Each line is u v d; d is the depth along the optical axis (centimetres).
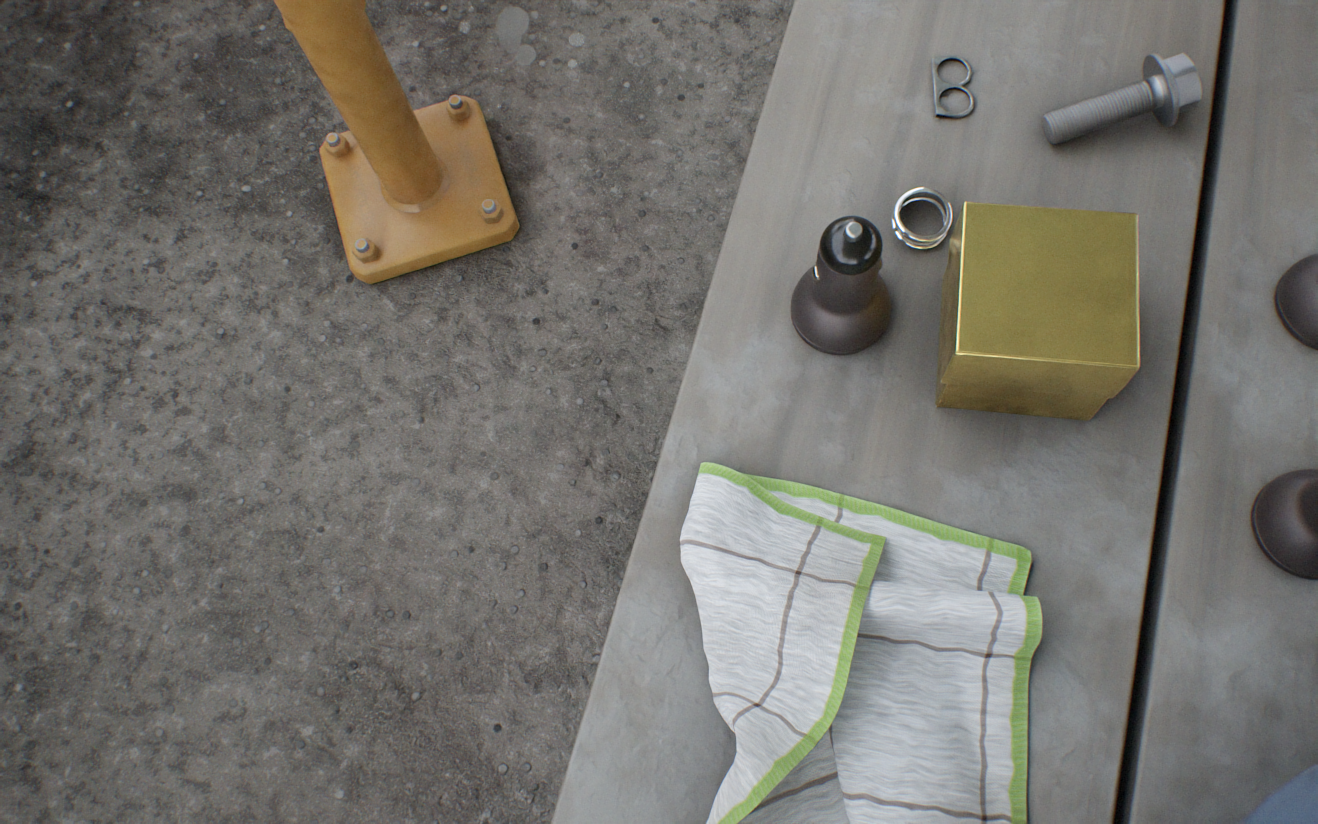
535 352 141.2
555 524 132.9
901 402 37.2
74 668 130.9
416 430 138.5
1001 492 35.8
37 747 127.9
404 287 145.9
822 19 42.9
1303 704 32.9
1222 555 34.6
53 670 131.0
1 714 129.5
